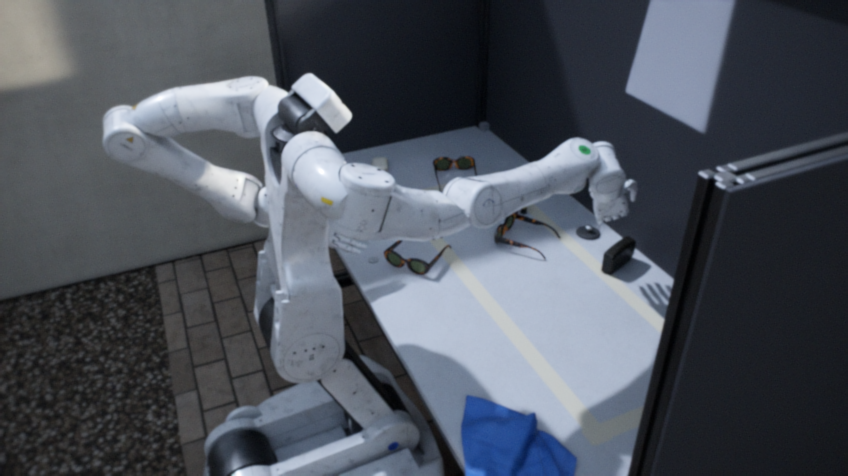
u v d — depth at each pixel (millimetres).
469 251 1866
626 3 1658
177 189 2923
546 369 1488
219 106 1389
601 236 1916
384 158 2275
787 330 658
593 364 1498
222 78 2755
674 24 1528
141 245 2991
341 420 1837
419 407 2338
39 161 2641
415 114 2410
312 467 1629
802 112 1281
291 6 2041
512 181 1315
